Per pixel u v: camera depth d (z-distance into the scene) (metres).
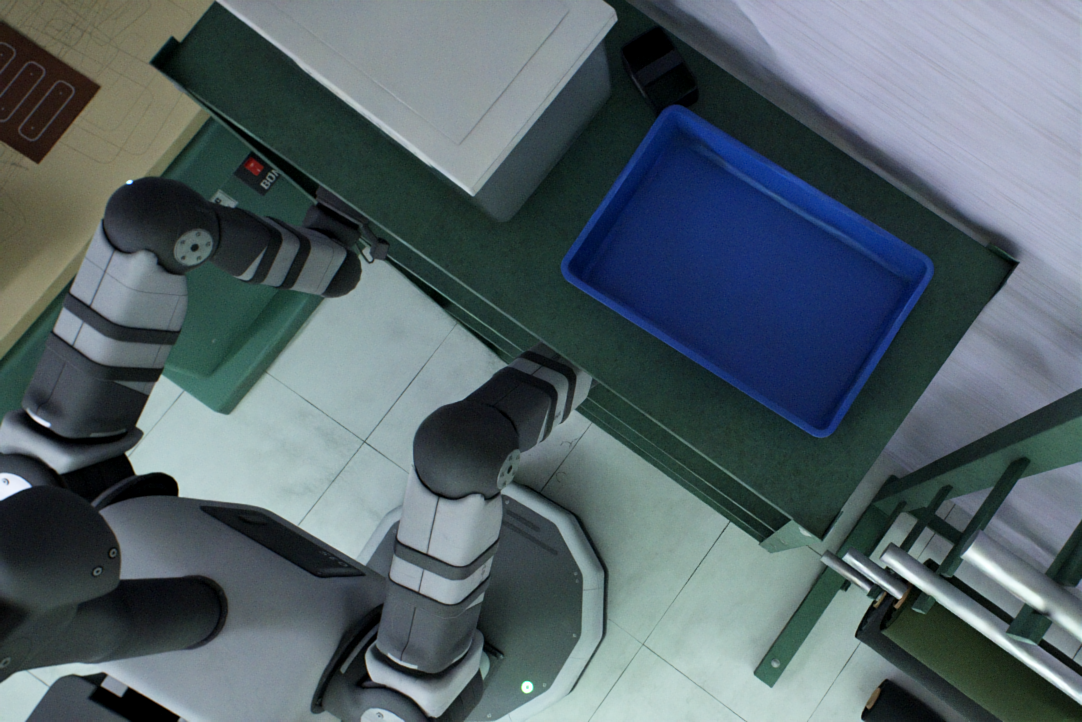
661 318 0.980
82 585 0.726
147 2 1.463
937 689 1.892
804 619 2.264
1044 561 2.286
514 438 0.903
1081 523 0.779
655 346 0.979
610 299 0.940
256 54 1.018
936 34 0.767
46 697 1.024
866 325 0.977
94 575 0.731
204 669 0.978
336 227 1.256
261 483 2.361
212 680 0.977
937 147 0.915
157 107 1.444
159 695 0.977
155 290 0.993
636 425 1.397
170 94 1.446
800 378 0.971
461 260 0.991
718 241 0.989
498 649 2.067
